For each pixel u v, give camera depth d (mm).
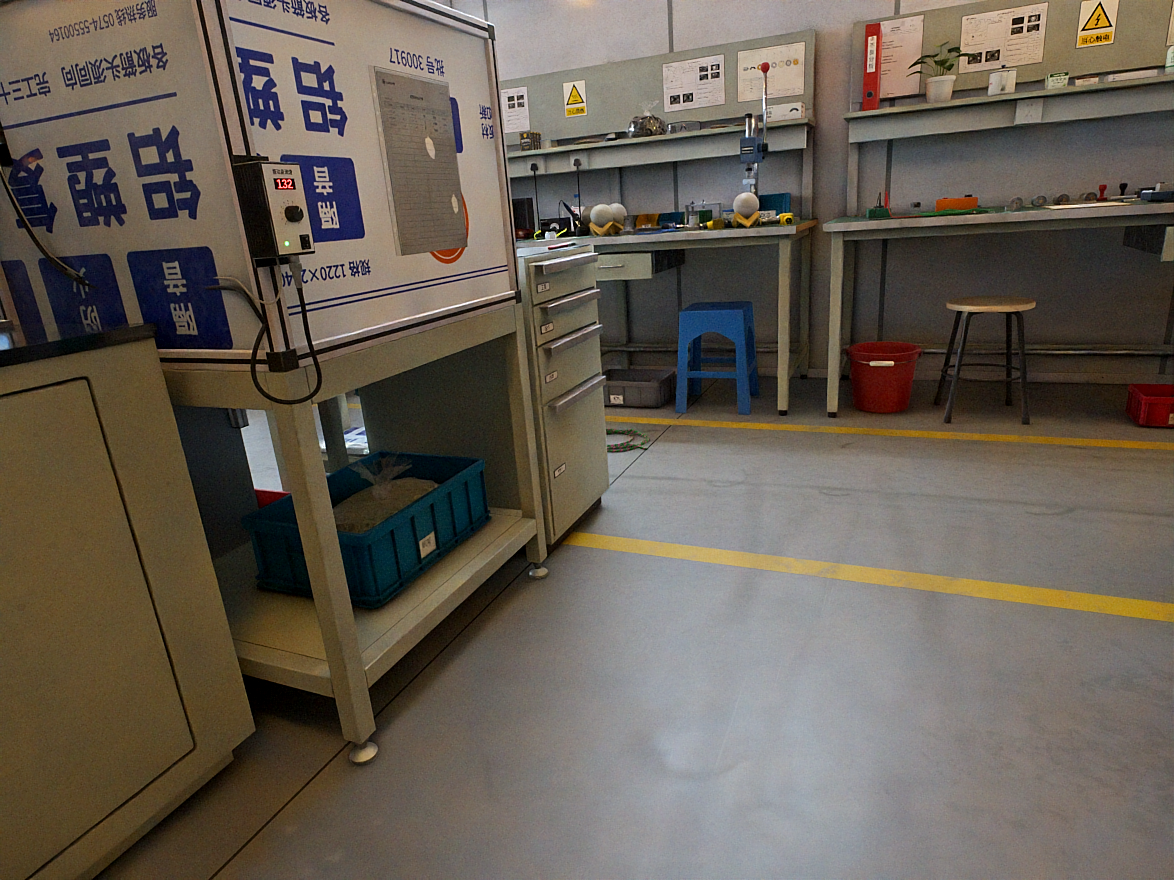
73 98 1038
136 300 1118
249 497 1932
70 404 943
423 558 1537
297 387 1047
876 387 2930
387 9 1193
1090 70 2794
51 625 937
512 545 1670
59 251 1155
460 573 1526
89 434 967
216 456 1831
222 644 1181
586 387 1976
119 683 1025
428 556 1552
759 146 2952
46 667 934
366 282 1184
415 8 1241
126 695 1036
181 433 1738
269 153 991
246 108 940
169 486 1078
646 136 3344
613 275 3114
